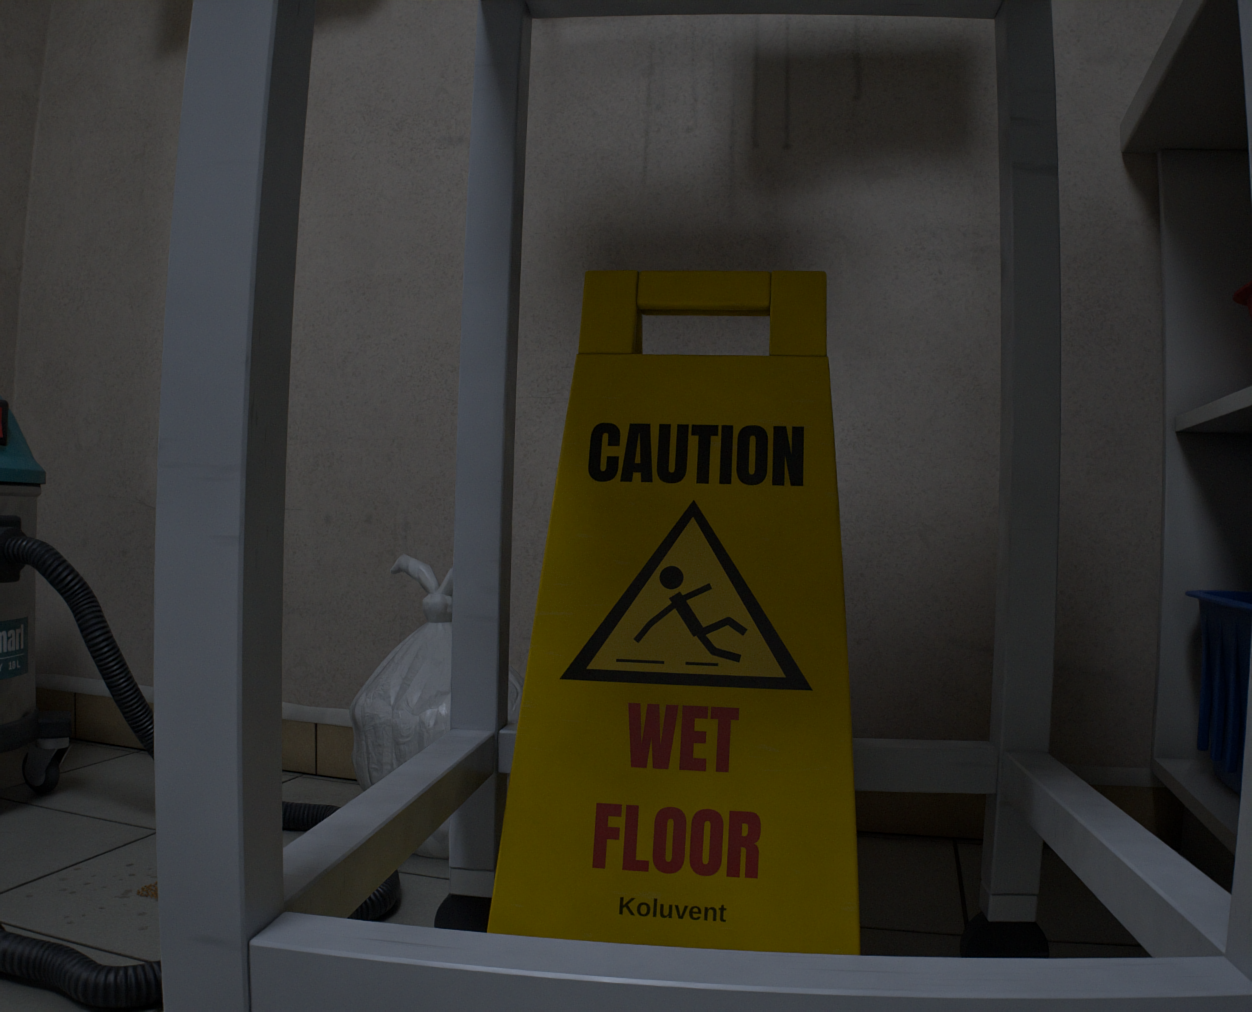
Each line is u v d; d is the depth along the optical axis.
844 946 0.665
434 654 1.155
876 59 1.268
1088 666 1.198
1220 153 1.133
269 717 0.418
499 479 0.830
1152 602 1.180
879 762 0.800
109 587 1.553
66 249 1.587
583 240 1.363
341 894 0.501
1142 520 1.184
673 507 0.761
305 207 1.471
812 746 0.703
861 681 1.266
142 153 1.551
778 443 0.764
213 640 0.393
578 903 0.693
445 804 0.689
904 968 0.389
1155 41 1.180
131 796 1.276
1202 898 0.454
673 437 0.775
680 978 0.380
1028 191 0.789
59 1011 0.696
